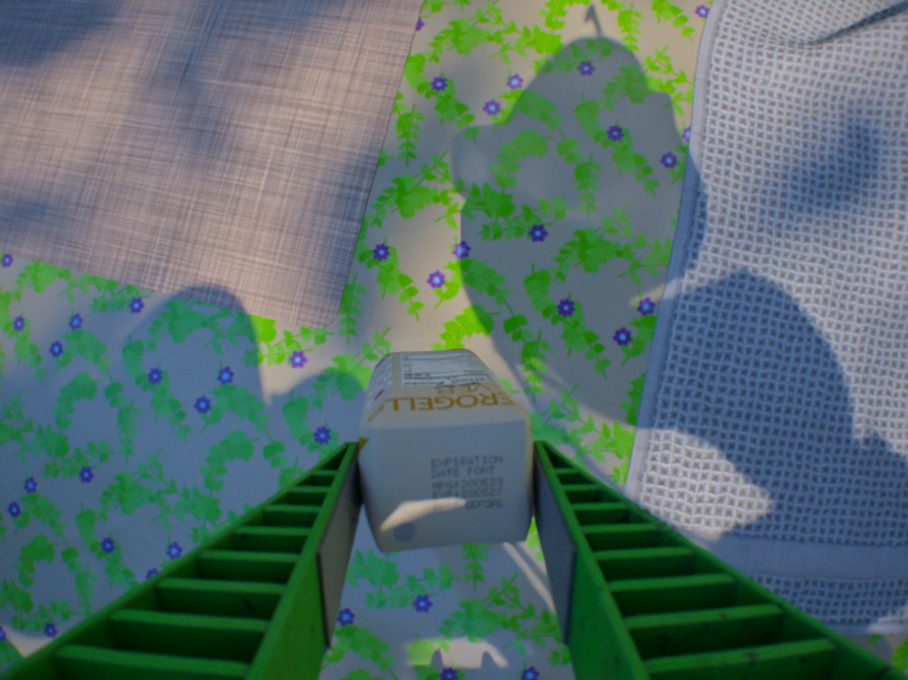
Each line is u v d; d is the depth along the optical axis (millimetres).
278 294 440
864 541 399
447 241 438
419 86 451
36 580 431
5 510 438
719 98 436
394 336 434
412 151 446
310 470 149
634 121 440
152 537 430
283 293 440
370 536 422
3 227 459
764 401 414
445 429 143
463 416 145
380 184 445
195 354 441
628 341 425
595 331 427
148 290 447
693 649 87
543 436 422
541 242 435
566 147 440
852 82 417
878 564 397
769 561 401
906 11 387
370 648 414
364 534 422
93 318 448
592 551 118
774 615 86
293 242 443
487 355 429
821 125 430
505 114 445
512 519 147
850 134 428
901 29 385
